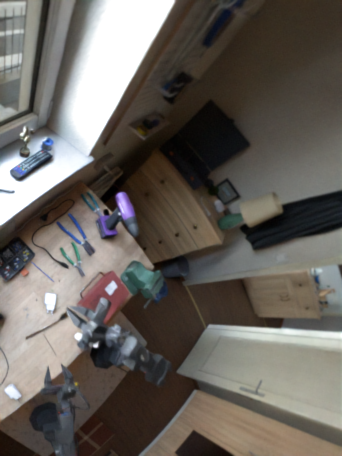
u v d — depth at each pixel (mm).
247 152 443
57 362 747
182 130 650
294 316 1010
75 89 365
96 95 339
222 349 1205
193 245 963
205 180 660
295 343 568
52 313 754
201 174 729
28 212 737
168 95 254
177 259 1380
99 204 772
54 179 582
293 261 480
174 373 1603
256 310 1542
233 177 594
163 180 844
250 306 1628
